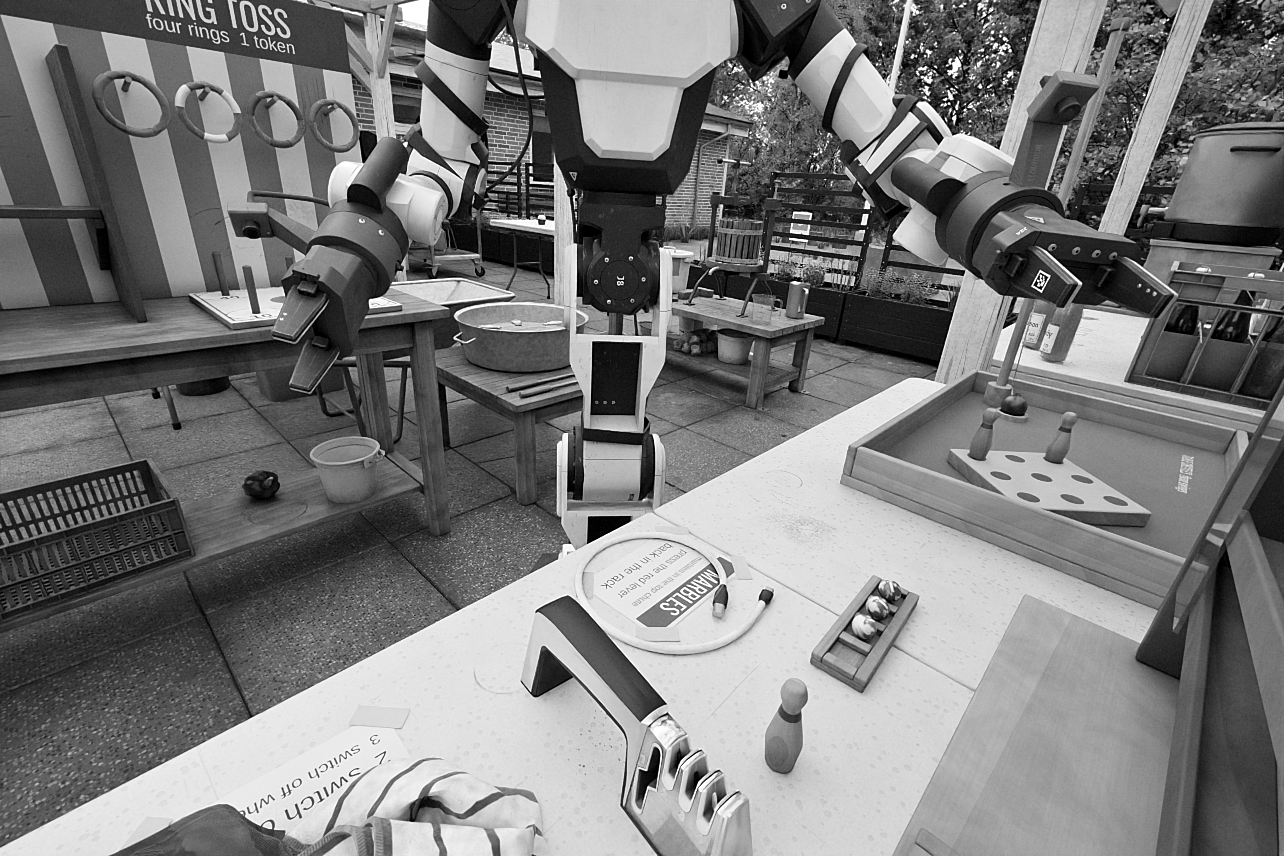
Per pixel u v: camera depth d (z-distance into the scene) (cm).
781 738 38.8
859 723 44.3
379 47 451.9
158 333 122.3
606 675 37.5
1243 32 1309.0
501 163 779.6
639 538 65.3
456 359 229.3
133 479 152.9
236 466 223.0
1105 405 104.3
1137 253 45.7
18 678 128.7
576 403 212.4
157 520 136.3
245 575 165.0
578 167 80.5
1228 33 1343.4
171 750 115.2
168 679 130.7
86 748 114.6
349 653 140.8
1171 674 48.1
